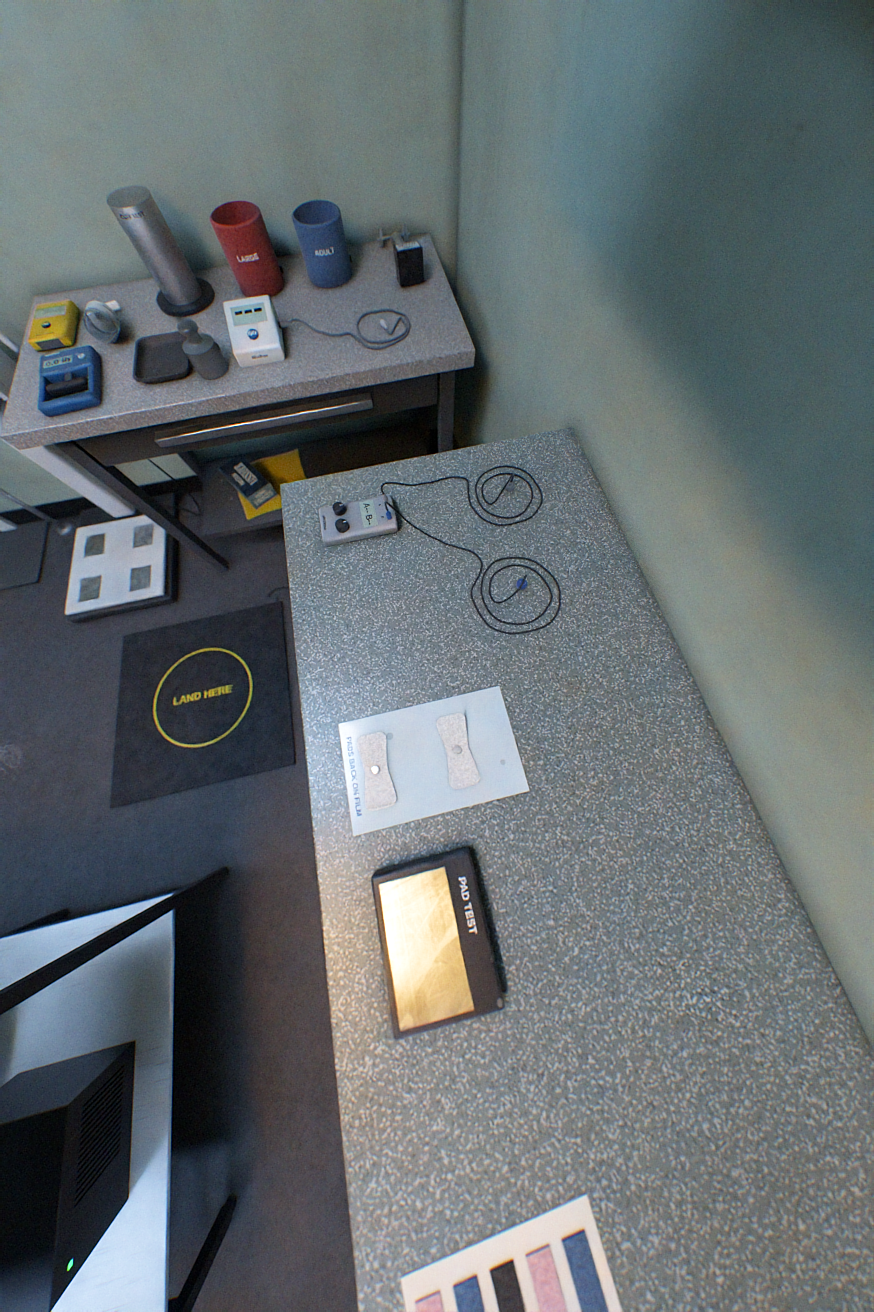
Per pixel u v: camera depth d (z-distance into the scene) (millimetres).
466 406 1430
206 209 948
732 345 374
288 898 1200
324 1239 941
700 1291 336
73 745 1385
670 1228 350
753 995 408
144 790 1314
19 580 1629
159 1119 863
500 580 595
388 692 535
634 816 472
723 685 483
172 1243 944
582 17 469
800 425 330
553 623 567
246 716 1398
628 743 503
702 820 469
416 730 514
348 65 801
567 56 509
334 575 605
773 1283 337
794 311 316
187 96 791
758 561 398
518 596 584
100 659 1502
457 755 498
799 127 287
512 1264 342
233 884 1217
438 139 928
